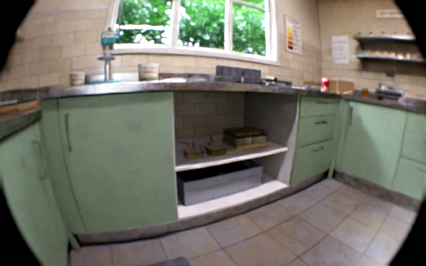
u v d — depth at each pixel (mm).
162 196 933
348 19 1798
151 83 795
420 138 853
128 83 749
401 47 1234
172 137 903
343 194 1414
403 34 1054
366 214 1061
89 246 795
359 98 1381
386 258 582
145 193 887
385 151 1176
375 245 726
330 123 1538
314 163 1520
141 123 823
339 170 1646
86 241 804
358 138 1433
